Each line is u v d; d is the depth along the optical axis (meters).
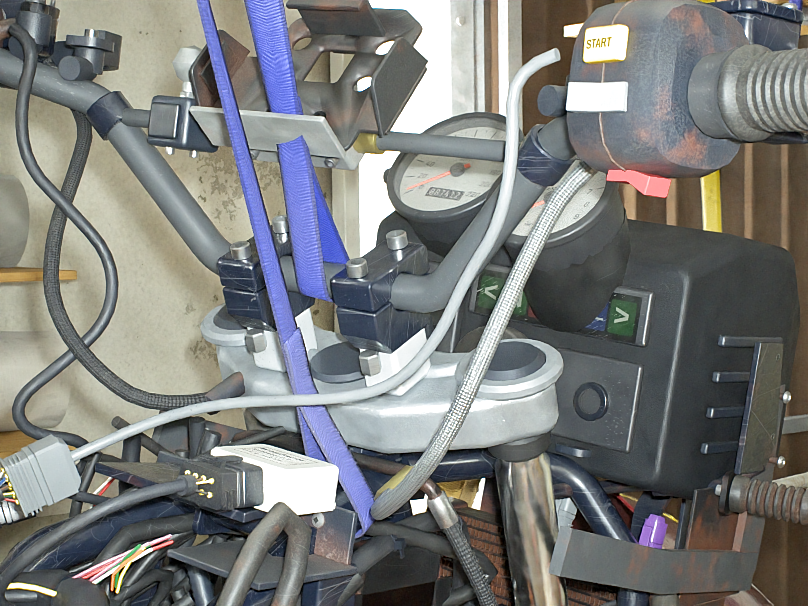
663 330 1.043
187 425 1.113
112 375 0.961
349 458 0.918
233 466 0.824
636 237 1.090
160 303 2.488
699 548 1.080
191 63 0.959
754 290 1.086
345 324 0.914
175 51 2.483
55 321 0.961
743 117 0.657
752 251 1.077
